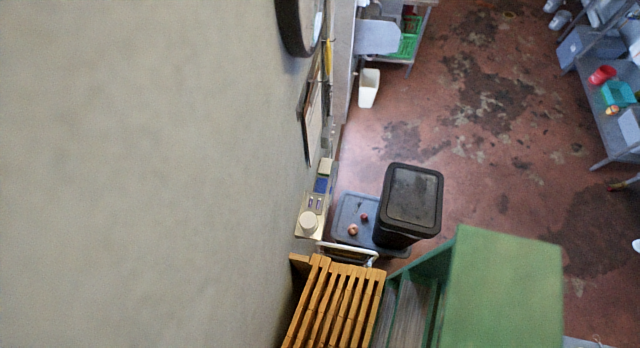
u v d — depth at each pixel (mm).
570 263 2123
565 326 1924
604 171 2490
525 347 343
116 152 198
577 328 1916
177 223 285
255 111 444
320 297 1073
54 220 163
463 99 2971
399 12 2323
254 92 427
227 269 437
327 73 975
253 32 388
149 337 270
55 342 176
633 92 2616
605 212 2306
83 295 191
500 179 2493
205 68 289
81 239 182
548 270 379
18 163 141
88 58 167
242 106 393
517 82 3060
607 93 2560
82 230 182
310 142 928
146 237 243
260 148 496
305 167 1002
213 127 324
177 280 302
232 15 325
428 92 3041
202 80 287
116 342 228
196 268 339
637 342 1863
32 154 147
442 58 3297
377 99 3021
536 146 2647
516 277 386
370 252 1532
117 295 221
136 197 224
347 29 1922
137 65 203
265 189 566
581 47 2883
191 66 265
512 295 376
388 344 675
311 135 924
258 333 711
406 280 742
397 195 1440
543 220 2294
